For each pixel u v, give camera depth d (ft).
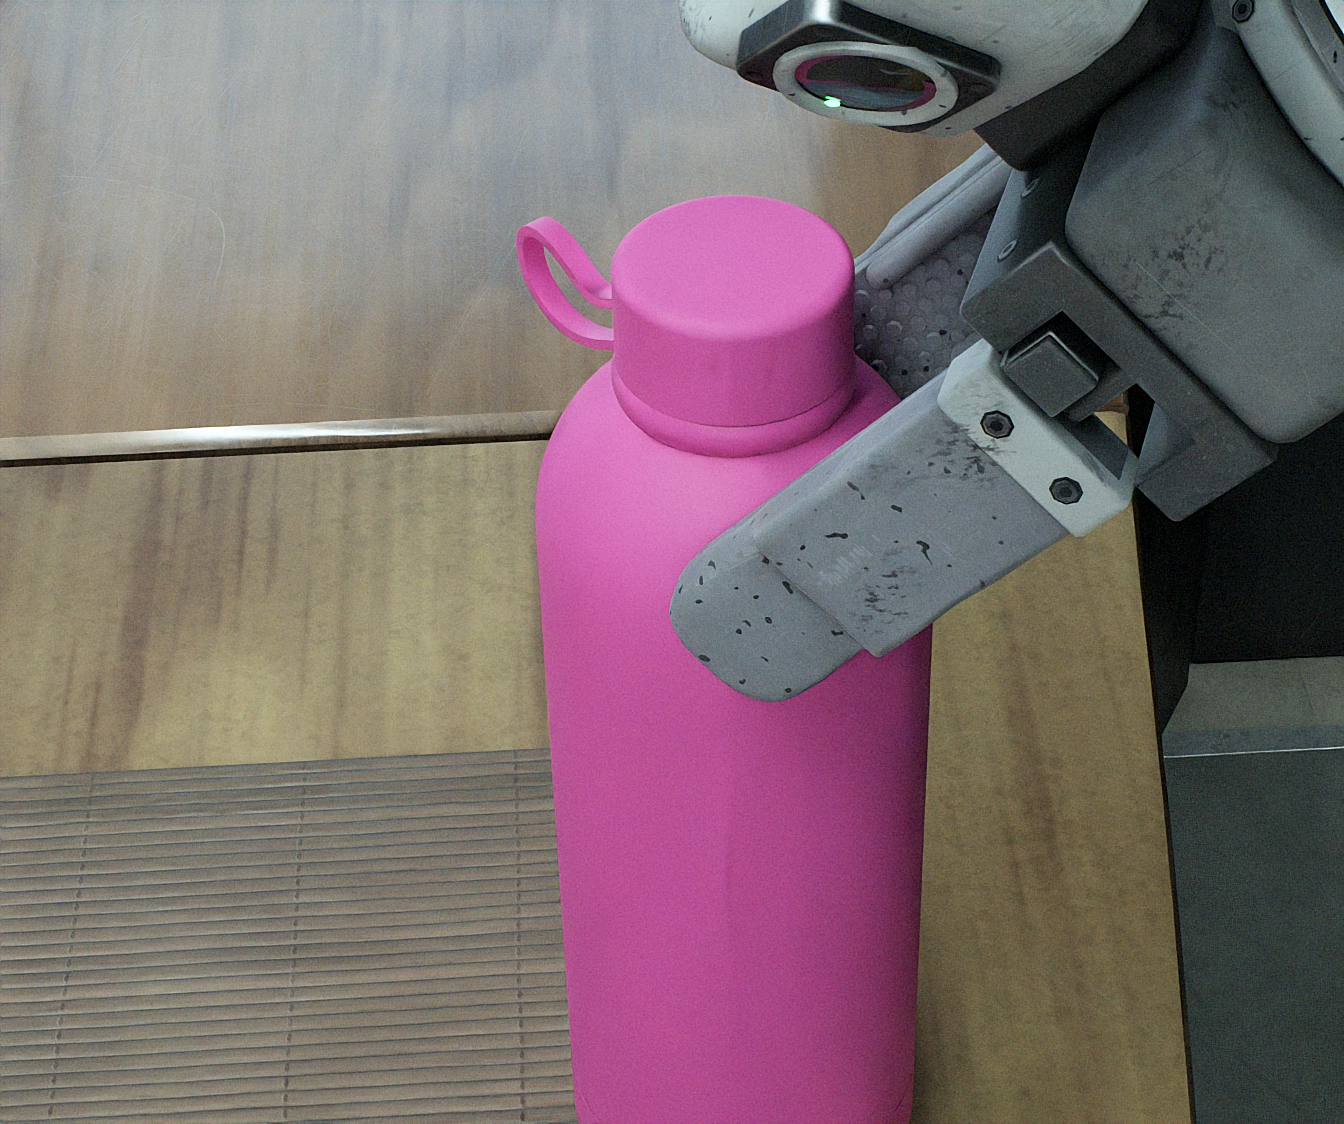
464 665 2.518
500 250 2.972
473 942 2.268
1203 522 6.683
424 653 2.530
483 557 2.622
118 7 3.343
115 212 3.038
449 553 2.627
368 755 2.440
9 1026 2.216
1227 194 1.387
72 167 3.102
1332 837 6.655
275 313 2.901
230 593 2.594
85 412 2.791
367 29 3.294
